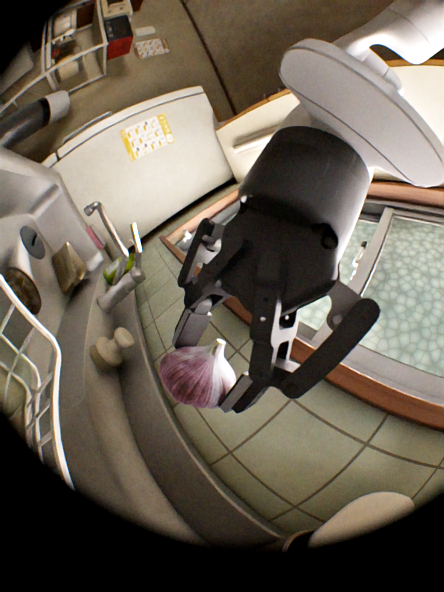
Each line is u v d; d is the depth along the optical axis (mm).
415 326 192
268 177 78
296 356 162
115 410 115
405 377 137
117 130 551
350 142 72
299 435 103
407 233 348
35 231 277
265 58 936
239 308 245
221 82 1345
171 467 65
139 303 383
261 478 64
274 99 524
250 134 716
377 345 204
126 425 105
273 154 82
